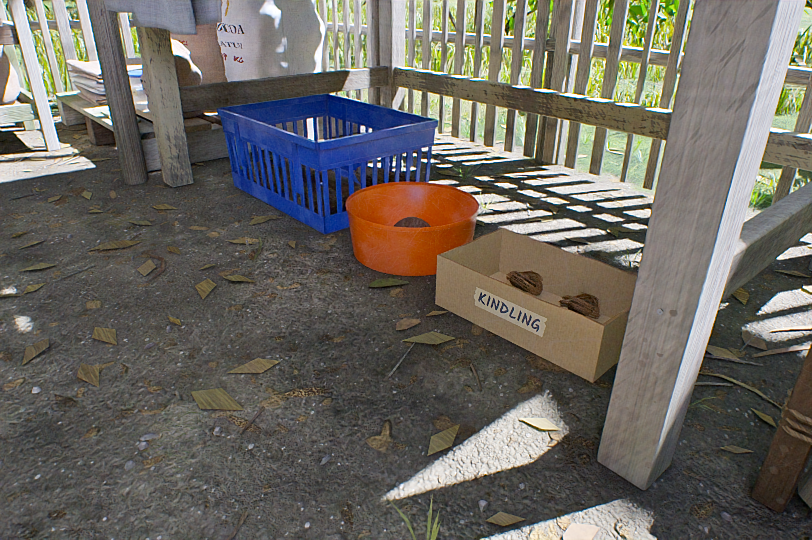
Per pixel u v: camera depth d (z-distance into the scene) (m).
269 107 1.548
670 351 0.549
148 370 0.815
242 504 0.607
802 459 0.562
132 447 0.679
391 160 1.507
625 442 0.623
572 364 0.815
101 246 1.188
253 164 1.540
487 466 0.659
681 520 0.592
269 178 1.371
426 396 0.770
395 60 1.883
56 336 0.890
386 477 0.643
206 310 0.966
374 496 0.619
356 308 0.976
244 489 0.625
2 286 1.034
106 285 1.042
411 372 0.818
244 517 0.588
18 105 1.770
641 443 0.607
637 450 0.614
